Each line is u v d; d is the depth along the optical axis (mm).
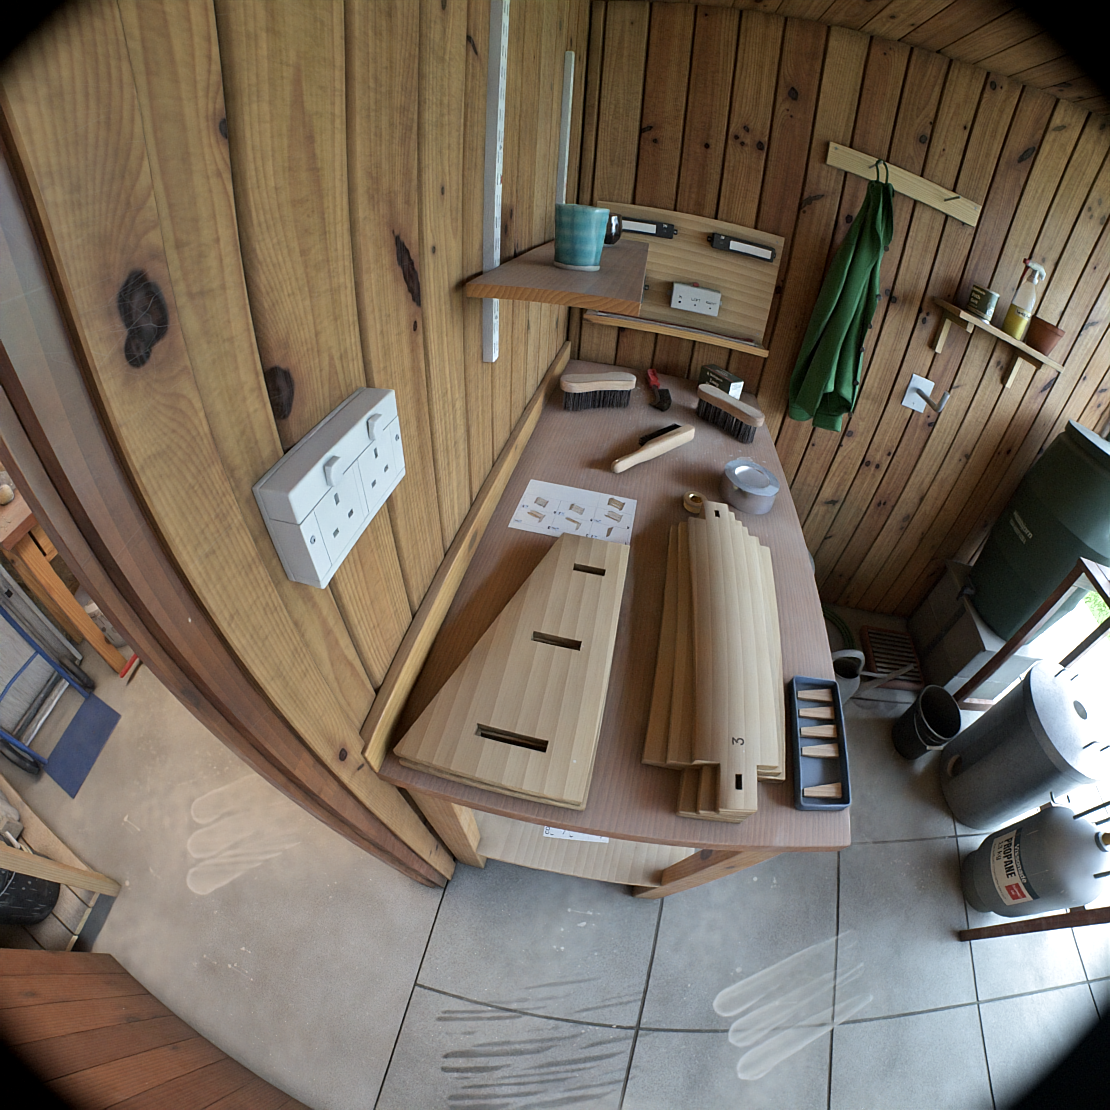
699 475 973
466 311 551
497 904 1026
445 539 672
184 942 758
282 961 803
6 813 719
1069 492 833
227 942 799
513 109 473
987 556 1237
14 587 1036
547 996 830
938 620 1513
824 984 772
